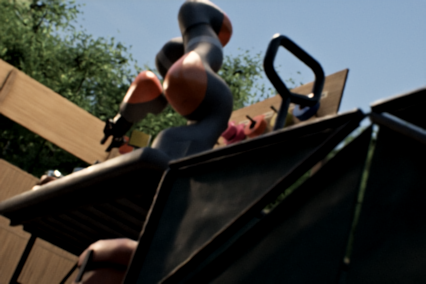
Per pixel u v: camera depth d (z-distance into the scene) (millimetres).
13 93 3763
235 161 875
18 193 3630
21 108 3774
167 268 873
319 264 640
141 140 2538
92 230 2227
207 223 848
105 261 1178
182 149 1734
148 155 1472
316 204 694
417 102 628
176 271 817
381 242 587
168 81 1868
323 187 699
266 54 1332
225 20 2211
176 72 1862
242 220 761
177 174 1004
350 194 657
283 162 777
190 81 1843
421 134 586
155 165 1468
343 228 639
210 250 789
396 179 614
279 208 746
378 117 648
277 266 692
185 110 1876
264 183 787
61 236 2452
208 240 824
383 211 606
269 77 1325
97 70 30230
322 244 652
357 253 605
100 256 1195
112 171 1591
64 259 3715
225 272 767
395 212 593
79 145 3953
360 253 602
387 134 659
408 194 591
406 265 550
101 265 1219
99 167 1677
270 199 741
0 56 31633
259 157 829
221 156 902
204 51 1987
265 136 812
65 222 2233
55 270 3669
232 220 773
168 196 989
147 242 960
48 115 3868
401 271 551
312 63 1404
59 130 3892
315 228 674
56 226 2329
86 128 4006
